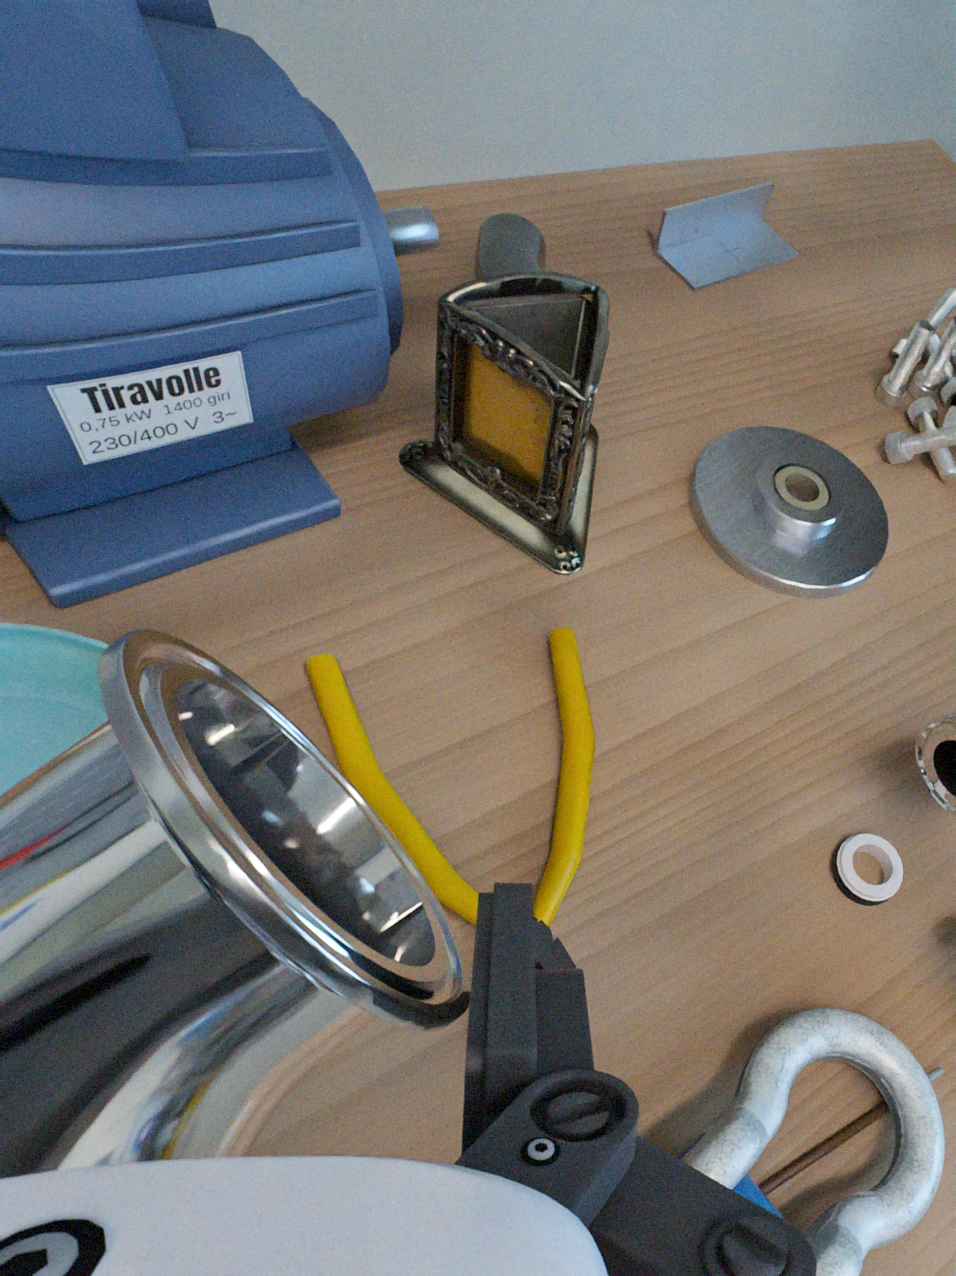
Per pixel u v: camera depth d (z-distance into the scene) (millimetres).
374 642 407
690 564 485
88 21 276
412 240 415
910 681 496
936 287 684
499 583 442
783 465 511
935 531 558
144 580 384
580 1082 97
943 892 440
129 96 288
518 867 381
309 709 384
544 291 407
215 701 129
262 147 322
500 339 378
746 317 596
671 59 590
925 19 688
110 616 375
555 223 580
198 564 398
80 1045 97
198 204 317
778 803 434
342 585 415
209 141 320
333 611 408
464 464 444
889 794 457
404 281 516
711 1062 369
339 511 427
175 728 103
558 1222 63
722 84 628
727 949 393
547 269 558
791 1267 83
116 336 313
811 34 638
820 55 656
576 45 546
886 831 446
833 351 609
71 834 99
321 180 339
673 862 403
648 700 438
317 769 145
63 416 316
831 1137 369
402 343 494
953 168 782
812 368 593
